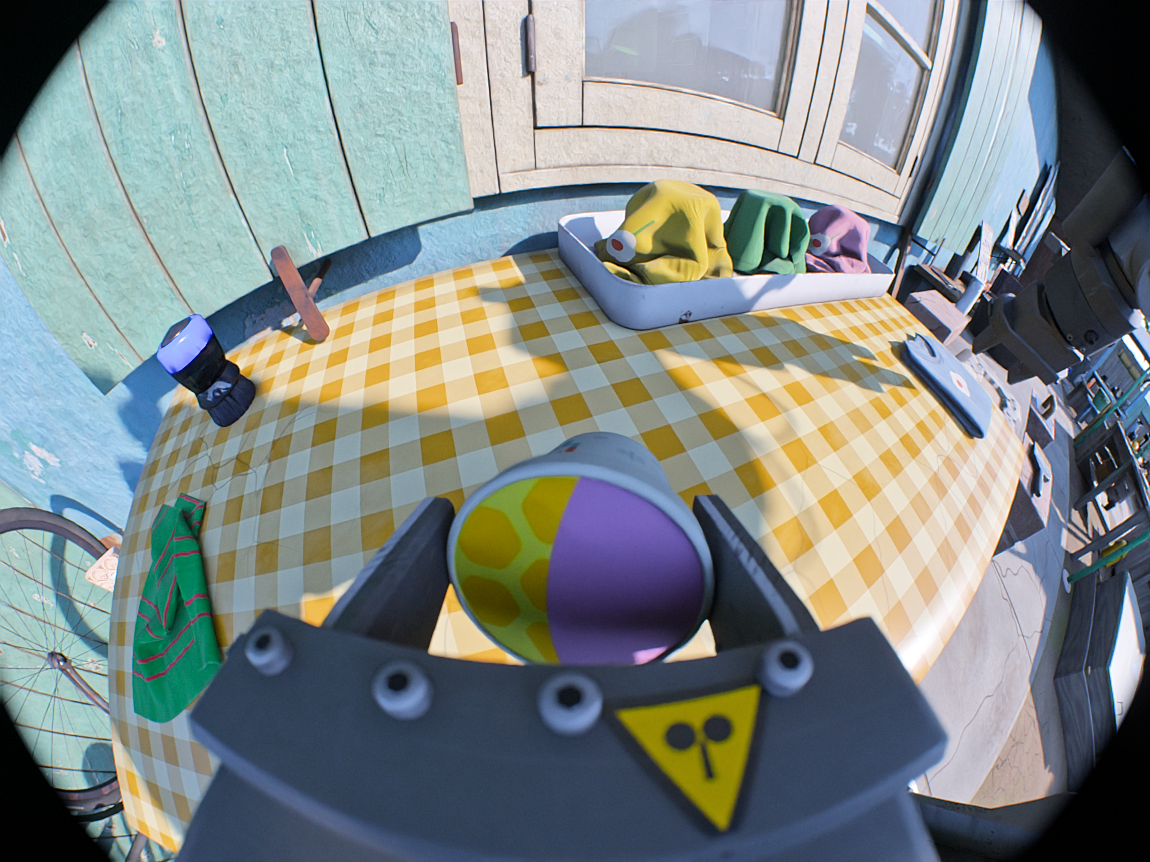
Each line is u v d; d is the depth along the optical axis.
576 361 0.274
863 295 0.369
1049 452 0.955
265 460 0.216
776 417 0.238
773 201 0.297
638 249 0.307
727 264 0.319
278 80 0.107
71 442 0.193
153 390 0.285
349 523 0.189
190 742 0.070
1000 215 0.618
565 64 0.221
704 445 0.224
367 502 0.198
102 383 0.150
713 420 0.237
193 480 0.200
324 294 0.355
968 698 0.393
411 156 0.218
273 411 0.249
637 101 0.272
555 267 0.376
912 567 0.154
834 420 0.236
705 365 0.272
